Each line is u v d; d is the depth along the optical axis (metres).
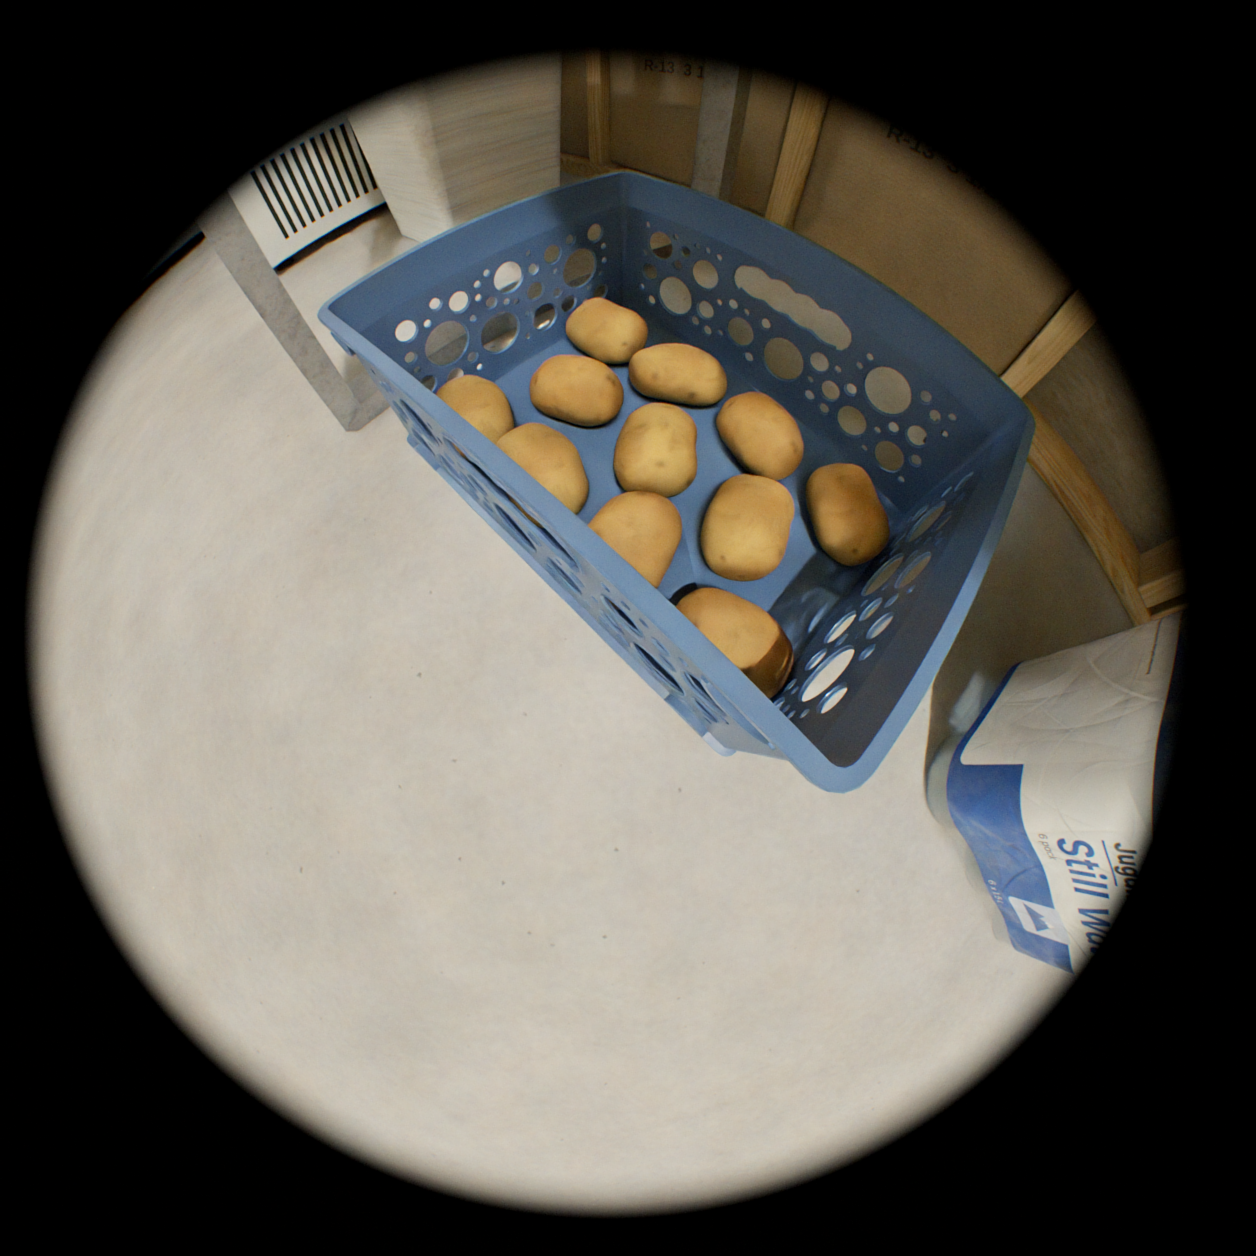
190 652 0.315
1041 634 0.313
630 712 0.303
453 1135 0.200
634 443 0.298
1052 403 0.328
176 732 0.294
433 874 0.273
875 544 0.286
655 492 0.311
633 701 0.305
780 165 0.325
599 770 0.293
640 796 0.288
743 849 0.277
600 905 0.268
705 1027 0.239
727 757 0.294
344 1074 0.213
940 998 0.228
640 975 0.253
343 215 0.477
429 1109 0.209
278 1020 0.224
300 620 0.322
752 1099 0.214
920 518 0.277
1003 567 0.332
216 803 0.279
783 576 0.323
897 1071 0.208
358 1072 0.216
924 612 0.167
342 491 0.353
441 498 0.348
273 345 0.431
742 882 0.271
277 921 0.254
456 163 0.307
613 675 0.310
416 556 0.334
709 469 0.347
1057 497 0.354
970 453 0.240
